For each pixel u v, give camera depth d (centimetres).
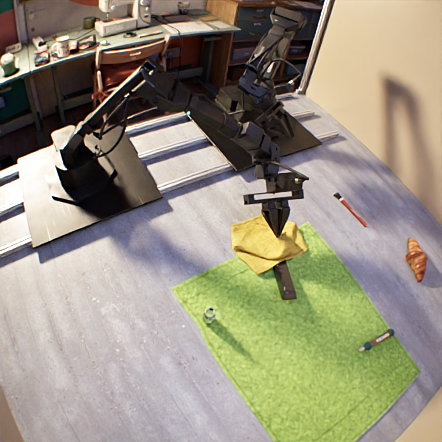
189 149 101.8
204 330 67.2
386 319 73.6
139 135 103.4
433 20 66.7
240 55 242.3
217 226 84.9
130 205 82.0
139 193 84.8
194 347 64.9
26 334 59.2
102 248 76.2
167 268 75.6
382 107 103.3
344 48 105.3
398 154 105.6
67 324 63.0
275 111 88.4
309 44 297.4
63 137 87.6
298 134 110.8
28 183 81.9
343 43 104.4
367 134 115.3
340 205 95.9
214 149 103.3
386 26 83.9
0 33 141.5
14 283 66.0
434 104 83.0
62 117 196.4
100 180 84.7
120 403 54.7
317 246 84.7
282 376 62.5
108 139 96.7
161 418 54.2
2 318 59.9
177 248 79.3
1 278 65.9
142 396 56.5
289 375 62.7
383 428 55.2
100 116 67.3
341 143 116.5
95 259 74.1
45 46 146.8
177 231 82.3
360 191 101.3
